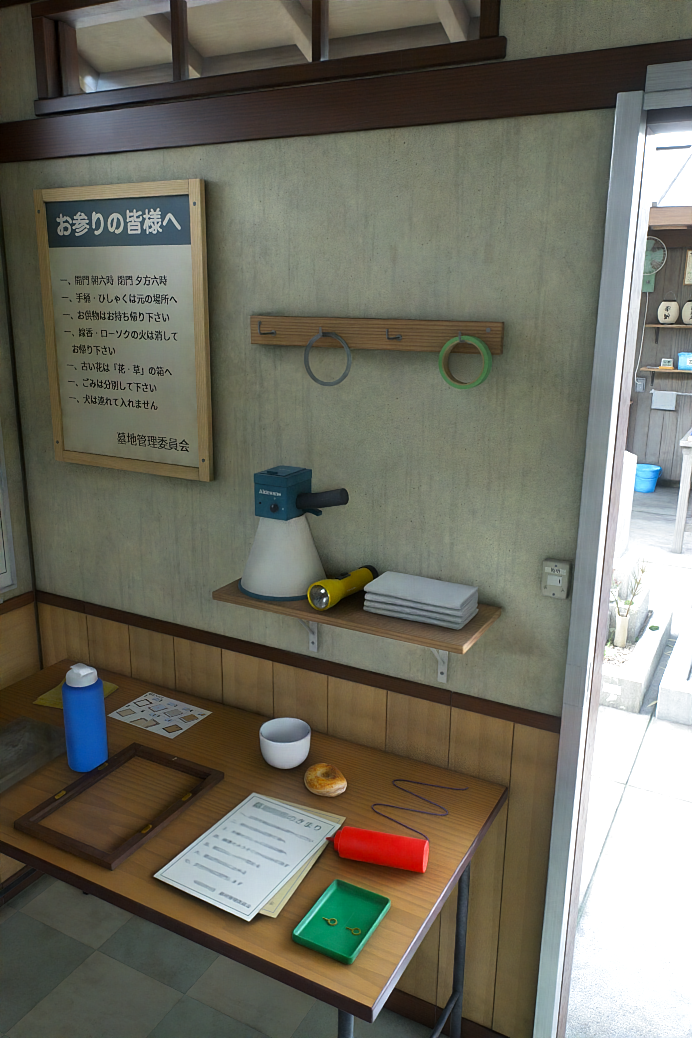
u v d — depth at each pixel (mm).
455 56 1466
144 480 2061
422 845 1473
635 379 7532
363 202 1621
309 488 1738
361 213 1628
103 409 2040
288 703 1998
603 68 1361
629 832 2761
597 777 3082
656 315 7446
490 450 1612
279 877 1455
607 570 1592
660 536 6198
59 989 2114
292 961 1288
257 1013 2050
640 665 3644
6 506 2201
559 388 1522
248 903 1393
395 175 1578
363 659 1868
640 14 1326
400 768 1817
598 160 1403
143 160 1845
